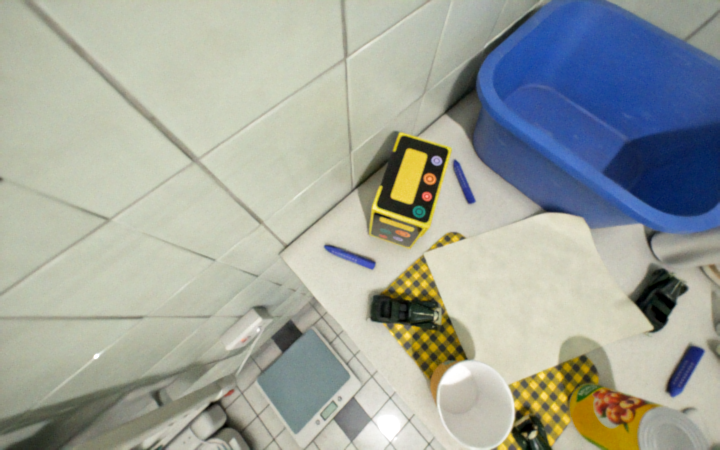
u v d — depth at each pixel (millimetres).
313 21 197
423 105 460
